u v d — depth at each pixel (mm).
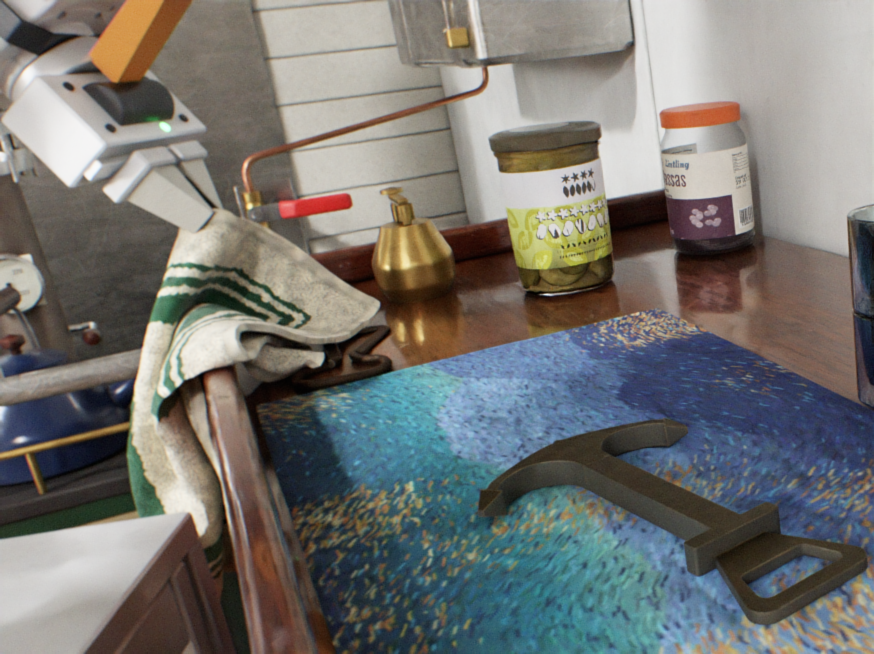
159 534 507
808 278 757
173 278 646
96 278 1638
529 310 751
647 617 352
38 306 1164
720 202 839
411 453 513
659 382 575
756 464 460
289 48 1693
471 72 1638
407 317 767
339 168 1777
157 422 590
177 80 1620
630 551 397
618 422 524
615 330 678
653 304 733
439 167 1857
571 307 747
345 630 364
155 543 498
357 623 367
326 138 1198
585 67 1204
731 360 598
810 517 408
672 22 980
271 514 394
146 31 605
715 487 442
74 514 1031
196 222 646
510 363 632
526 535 418
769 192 899
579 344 657
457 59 1040
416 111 1241
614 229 999
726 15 887
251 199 1168
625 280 807
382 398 596
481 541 417
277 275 718
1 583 474
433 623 362
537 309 752
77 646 415
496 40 982
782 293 726
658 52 1023
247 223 674
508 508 442
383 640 355
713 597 360
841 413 506
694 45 953
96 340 1160
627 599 364
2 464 1023
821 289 726
